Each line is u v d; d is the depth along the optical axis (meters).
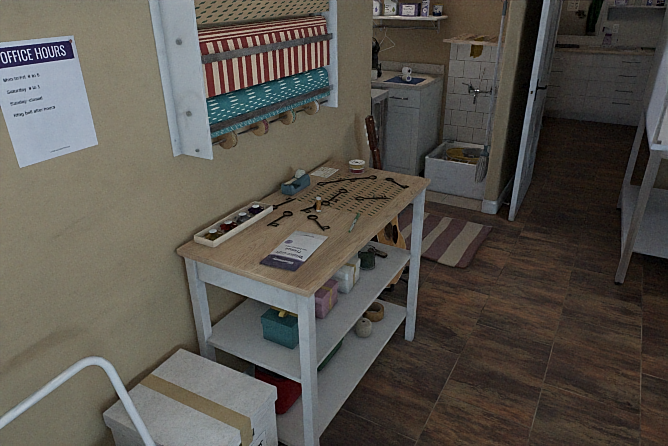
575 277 3.128
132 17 1.355
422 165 4.602
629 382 2.310
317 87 2.065
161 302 1.681
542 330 2.659
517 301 2.901
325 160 2.465
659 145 2.637
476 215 3.965
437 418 2.132
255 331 1.858
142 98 1.439
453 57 4.489
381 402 2.216
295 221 1.838
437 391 2.272
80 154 1.306
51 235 1.283
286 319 1.760
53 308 1.332
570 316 2.767
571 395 2.242
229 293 2.005
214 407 1.510
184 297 1.776
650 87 3.305
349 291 2.088
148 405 1.520
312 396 1.634
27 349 1.292
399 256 2.353
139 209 1.515
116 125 1.383
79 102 1.272
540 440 2.025
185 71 1.466
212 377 1.625
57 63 1.202
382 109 4.336
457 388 2.287
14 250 1.208
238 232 1.761
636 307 2.836
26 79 1.147
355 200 2.008
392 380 2.337
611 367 2.401
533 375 2.357
